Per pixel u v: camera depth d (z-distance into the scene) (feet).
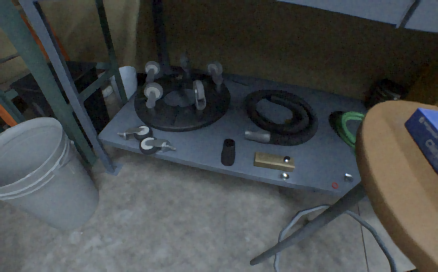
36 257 1.995
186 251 2.225
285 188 2.856
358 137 0.766
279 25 3.076
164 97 3.221
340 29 2.815
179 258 2.162
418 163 0.613
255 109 2.839
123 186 2.804
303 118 2.734
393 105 0.882
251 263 2.087
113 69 3.078
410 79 2.952
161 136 2.612
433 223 0.459
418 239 0.440
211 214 2.572
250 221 2.511
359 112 3.131
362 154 0.683
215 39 3.539
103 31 2.613
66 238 2.189
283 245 1.446
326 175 2.229
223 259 2.172
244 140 2.597
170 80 3.321
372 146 0.678
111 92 4.445
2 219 2.278
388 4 0.810
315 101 3.276
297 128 2.602
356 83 3.343
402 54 2.740
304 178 2.203
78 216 2.214
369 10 0.851
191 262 2.137
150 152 2.335
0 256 1.974
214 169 2.336
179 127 2.612
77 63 2.981
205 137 2.618
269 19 3.052
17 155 2.021
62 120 2.340
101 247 2.168
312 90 3.522
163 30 3.506
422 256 0.430
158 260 2.129
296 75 3.615
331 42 3.006
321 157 2.421
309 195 2.770
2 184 1.807
